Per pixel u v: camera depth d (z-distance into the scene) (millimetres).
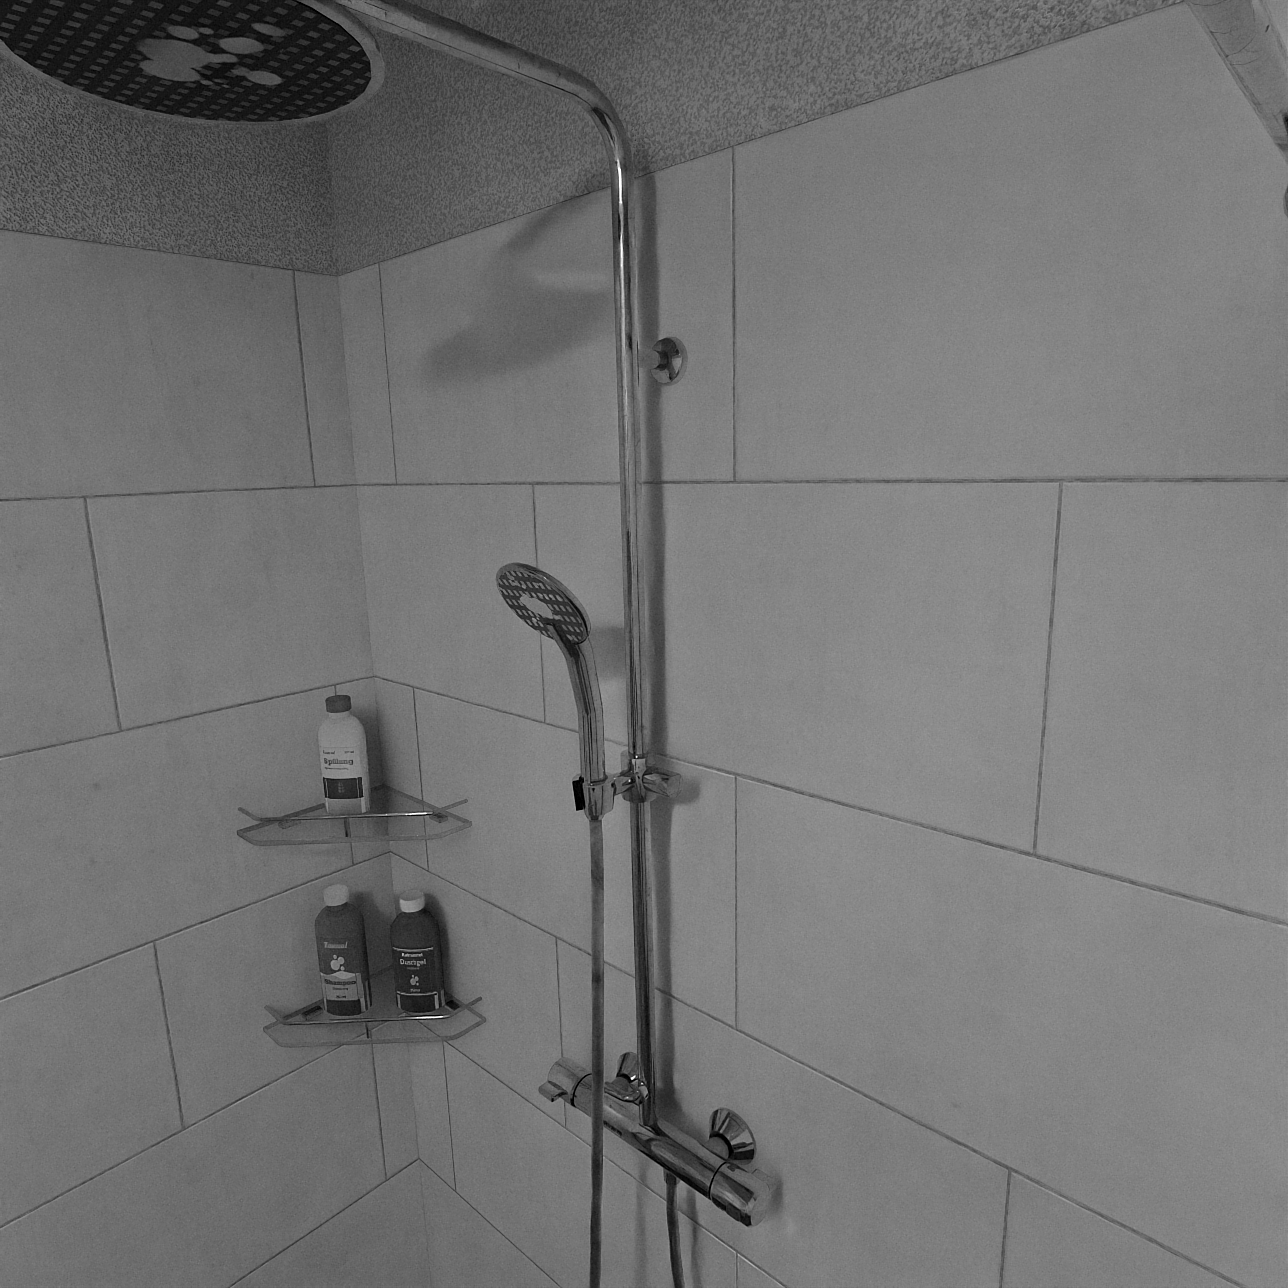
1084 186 600
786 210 758
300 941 1345
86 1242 1165
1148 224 579
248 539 1213
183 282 1112
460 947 1343
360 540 1338
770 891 901
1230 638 587
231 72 550
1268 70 330
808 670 823
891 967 816
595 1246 979
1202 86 546
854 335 735
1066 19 597
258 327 1188
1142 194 578
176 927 1204
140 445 1099
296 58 535
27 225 992
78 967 1118
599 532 983
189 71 544
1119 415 610
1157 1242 688
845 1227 908
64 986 1109
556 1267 1312
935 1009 791
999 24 626
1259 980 609
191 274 1118
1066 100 599
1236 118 537
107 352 1060
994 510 680
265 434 1213
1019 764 700
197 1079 1251
